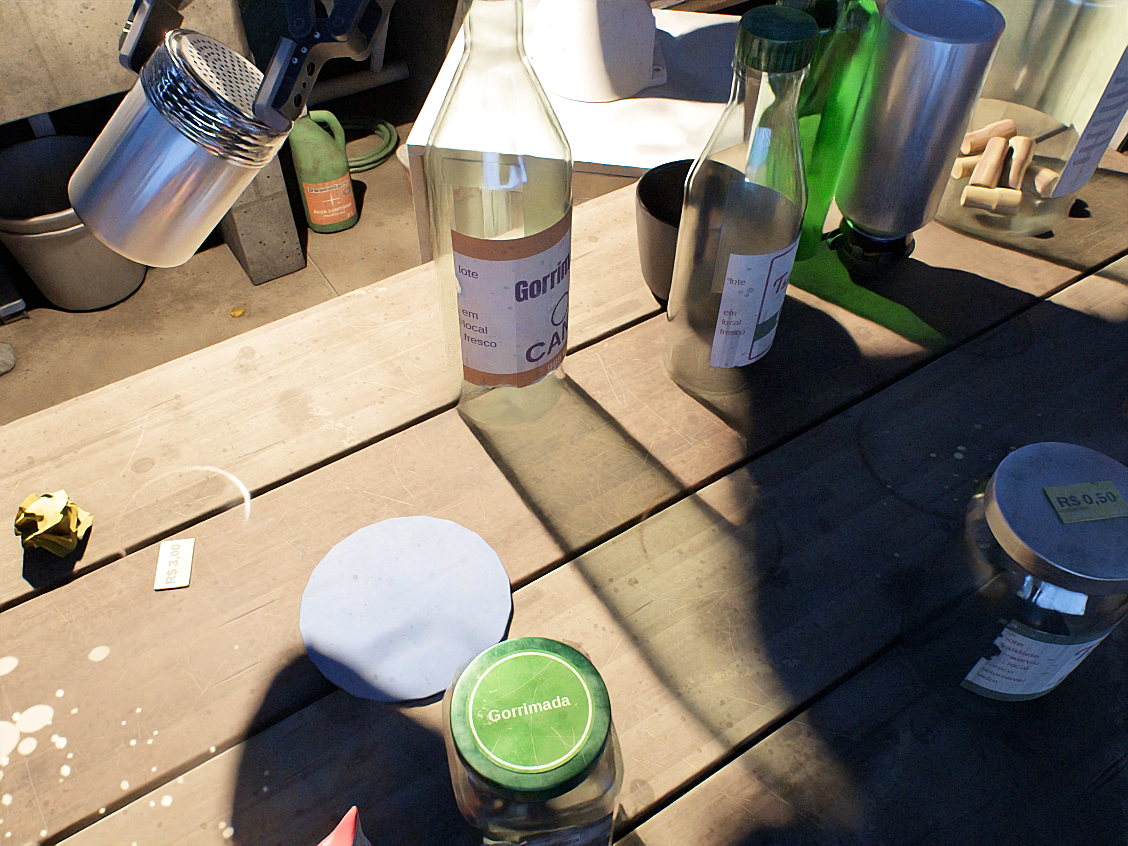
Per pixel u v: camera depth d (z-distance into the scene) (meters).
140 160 0.439
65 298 1.899
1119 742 0.497
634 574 0.560
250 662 0.519
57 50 1.468
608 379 0.666
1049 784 0.482
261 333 0.691
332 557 0.561
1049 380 0.671
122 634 0.529
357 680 0.509
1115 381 0.672
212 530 0.576
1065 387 0.667
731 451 0.624
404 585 0.549
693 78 1.183
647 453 0.622
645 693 0.510
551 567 0.566
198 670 0.516
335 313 0.706
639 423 0.639
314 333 0.692
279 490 0.597
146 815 0.464
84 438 0.622
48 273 1.836
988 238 0.779
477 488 0.601
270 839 0.458
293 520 0.582
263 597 0.546
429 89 2.382
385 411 0.642
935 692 0.514
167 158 0.437
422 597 0.544
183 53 0.425
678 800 0.474
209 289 1.996
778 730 0.499
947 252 0.766
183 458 0.612
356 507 0.590
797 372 0.674
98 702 0.503
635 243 0.767
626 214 0.792
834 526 0.585
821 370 0.675
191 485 0.598
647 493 0.600
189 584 0.551
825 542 0.577
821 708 0.507
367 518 0.584
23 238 1.746
